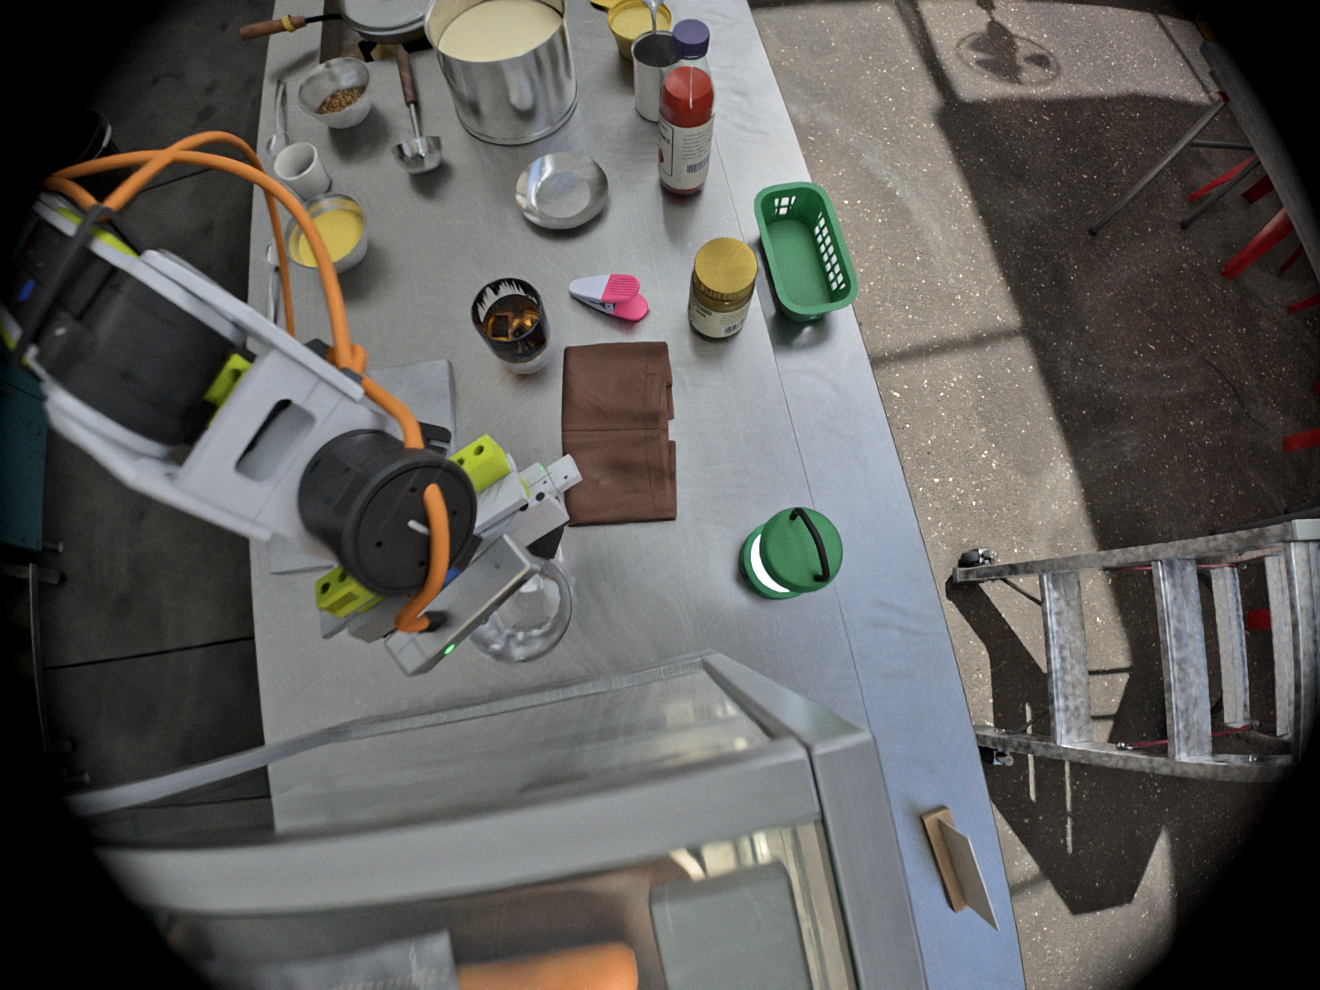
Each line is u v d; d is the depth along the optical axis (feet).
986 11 6.850
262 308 2.580
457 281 2.623
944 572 5.131
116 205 0.803
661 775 0.555
